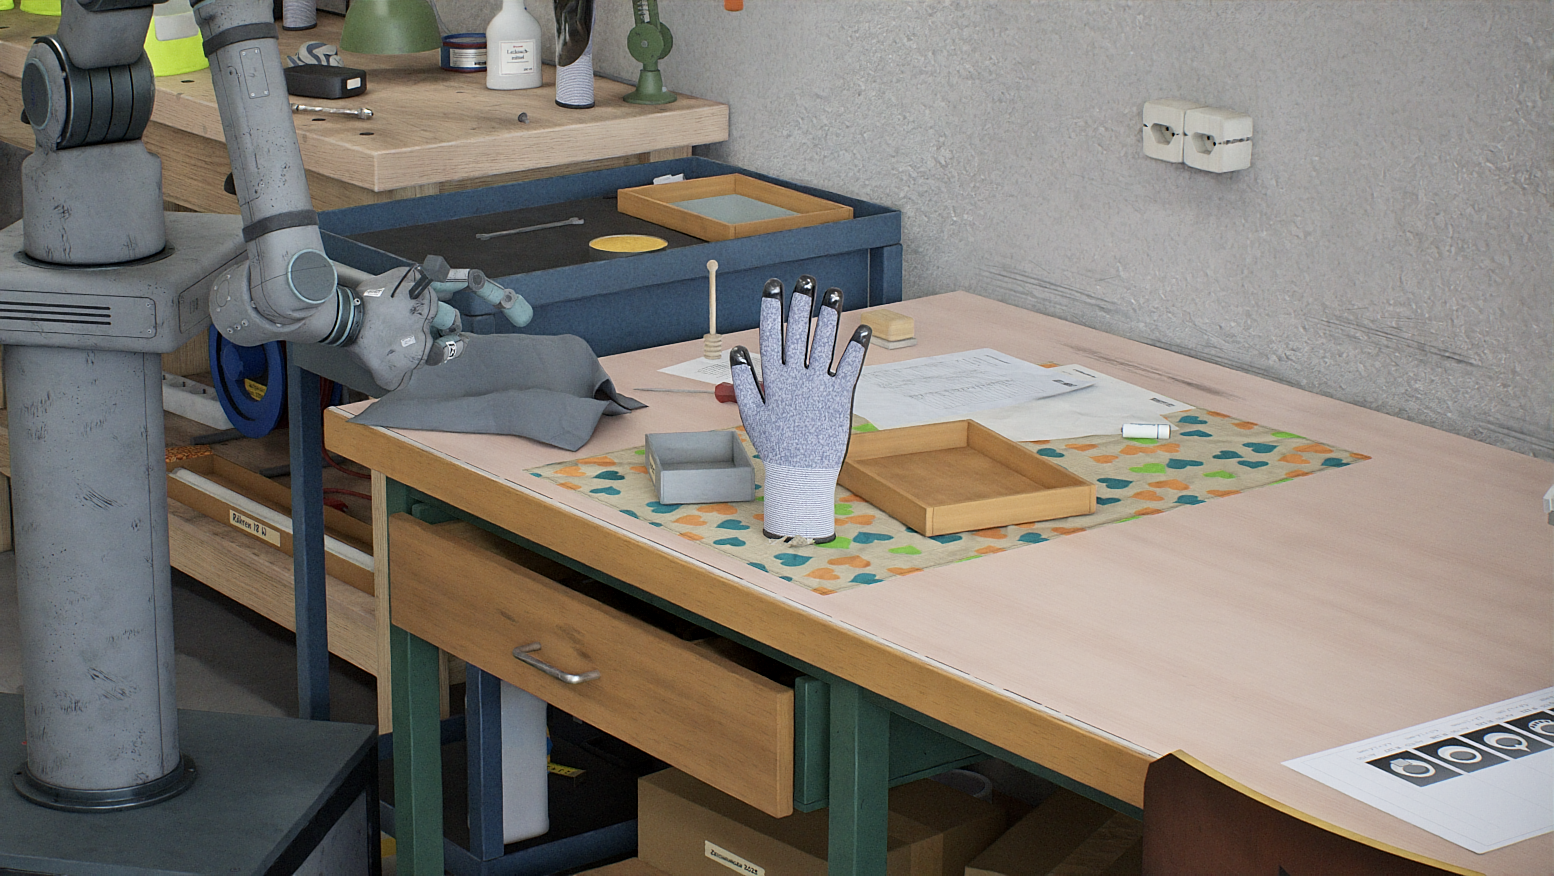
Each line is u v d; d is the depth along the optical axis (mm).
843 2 4241
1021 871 3453
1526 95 3367
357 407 3547
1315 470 3307
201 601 5278
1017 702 2693
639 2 4448
